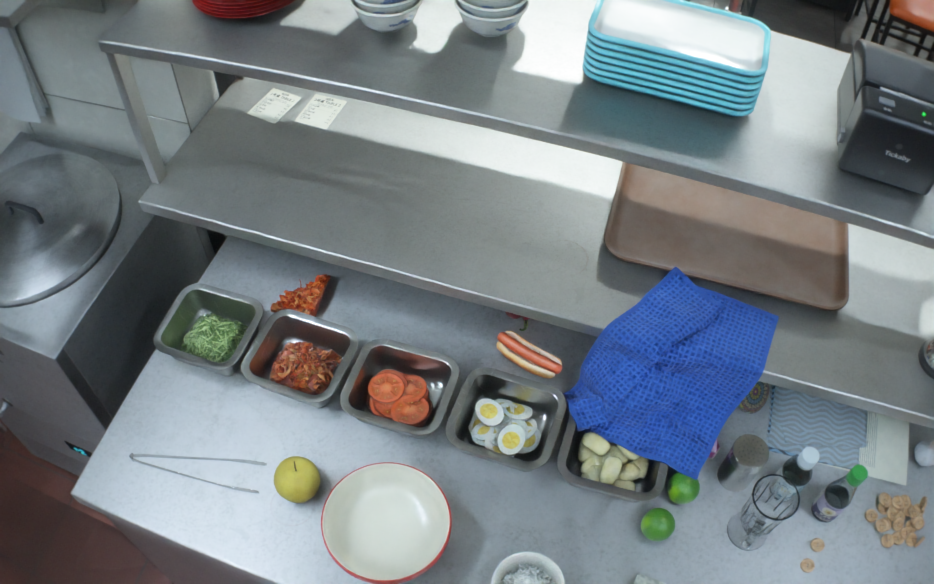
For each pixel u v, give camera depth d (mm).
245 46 1171
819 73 1171
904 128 940
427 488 1254
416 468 1337
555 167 1512
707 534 1272
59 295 1445
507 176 1495
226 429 1369
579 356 1476
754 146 1061
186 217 1434
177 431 1362
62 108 1633
